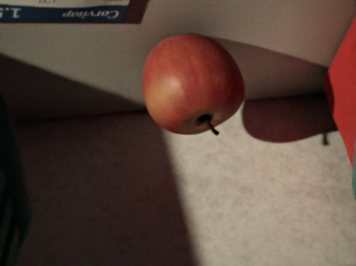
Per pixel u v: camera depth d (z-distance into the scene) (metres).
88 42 0.495
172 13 0.489
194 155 0.569
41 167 0.543
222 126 0.587
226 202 0.552
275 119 0.599
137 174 0.552
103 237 0.522
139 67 0.531
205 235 0.535
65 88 0.533
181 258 0.523
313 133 0.597
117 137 0.566
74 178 0.542
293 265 0.533
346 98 0.549
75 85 0.533
